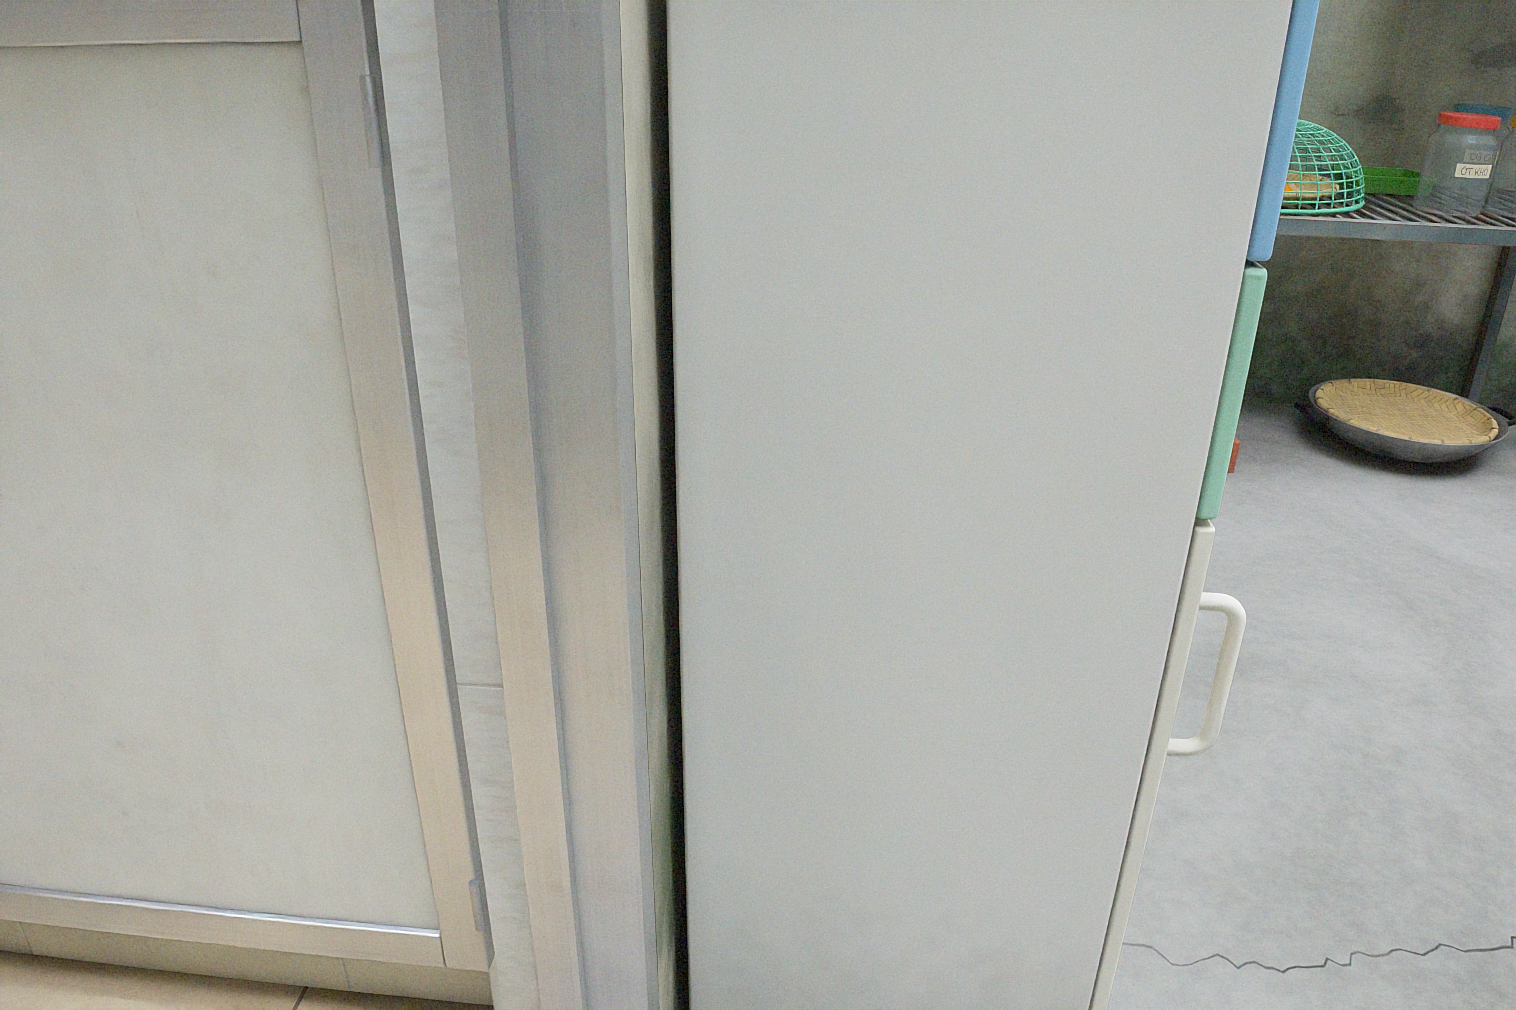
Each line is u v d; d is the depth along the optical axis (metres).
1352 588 1.569
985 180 0.558
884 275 0.584
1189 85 0.529
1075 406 0.606
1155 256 0.567
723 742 0.726
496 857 0.706
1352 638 1.447
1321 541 1.703
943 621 0.672
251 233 0.604
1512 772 1.195
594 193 0.480
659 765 0.706
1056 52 0.528
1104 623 0.664
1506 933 0.984
